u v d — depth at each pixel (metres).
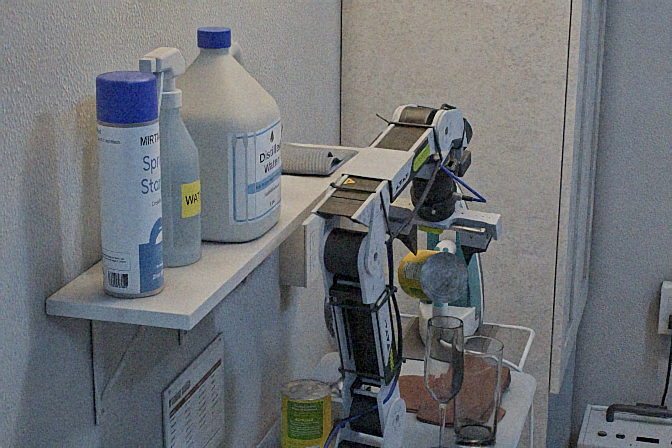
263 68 2.150
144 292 1.490
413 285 2.013
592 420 3.145
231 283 1.564
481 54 2.518
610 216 3.150
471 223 1.922
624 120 3.081
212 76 1.661
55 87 1.470
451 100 2.557
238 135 1.638
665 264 3.147
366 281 1.671
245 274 1.610
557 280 2.601
